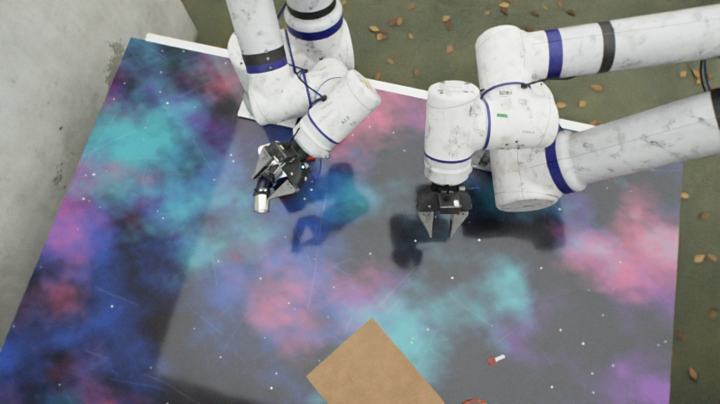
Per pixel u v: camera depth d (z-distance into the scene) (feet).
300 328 4.393
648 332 4.354
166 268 4.554
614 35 2.850
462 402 4.210
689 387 6.716
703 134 2.974
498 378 4.260
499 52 2.986
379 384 4.253
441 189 3.204
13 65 4.673
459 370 4.282
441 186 3.068
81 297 4.488
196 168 4.823
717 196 7.459
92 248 4.613
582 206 4.678
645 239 4.585
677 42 2.797
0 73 4.547
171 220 4.680
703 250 7.233
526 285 4.478
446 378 4.265
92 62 5.795
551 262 4.534
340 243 4.603
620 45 2.850
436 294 4.464
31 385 4.282
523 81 2.931
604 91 7.964
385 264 4.544
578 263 4.529
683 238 7.286
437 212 4.676
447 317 4.407
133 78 5.105
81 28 5.479
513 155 3.878
